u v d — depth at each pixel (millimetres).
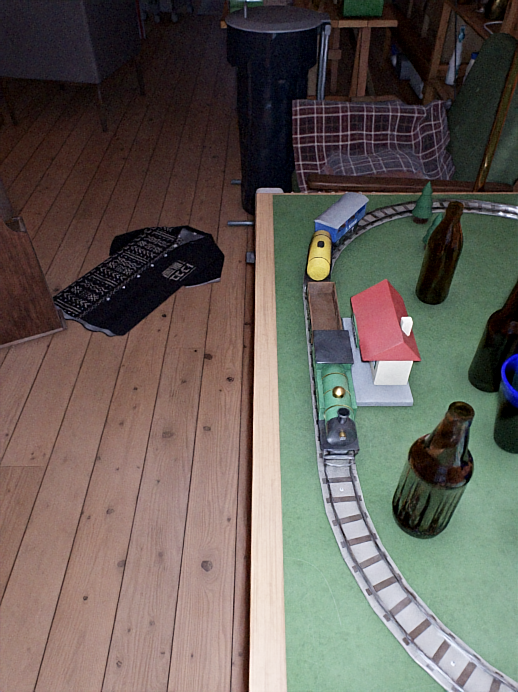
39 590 1343
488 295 1031
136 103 3761
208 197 2782
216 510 1496
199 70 4270
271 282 1071
